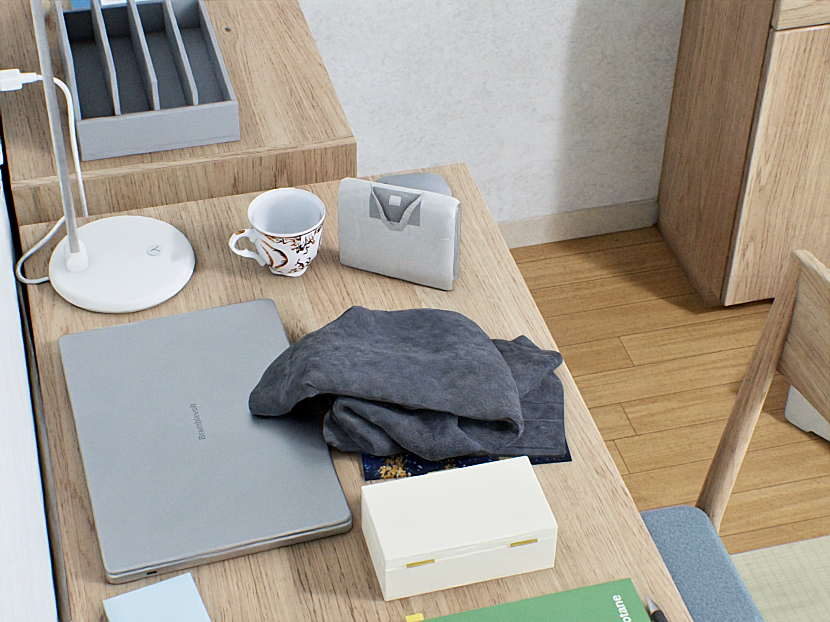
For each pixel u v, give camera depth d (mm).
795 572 2338
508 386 1494
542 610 1341
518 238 2879
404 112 2651
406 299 1663
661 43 2701
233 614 1354
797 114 2475
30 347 1865
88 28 2004
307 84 1965
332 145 1869
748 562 2350
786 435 2548
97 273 1660
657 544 1802
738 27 2477
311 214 1691
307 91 1953
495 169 2776
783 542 2381
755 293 2700
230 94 1854
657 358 2678
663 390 2620
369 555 1404
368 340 1536
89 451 1468
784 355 1713
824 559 2358
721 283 2693
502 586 1381
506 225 2852
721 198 2638
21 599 863
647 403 2596
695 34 2638
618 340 2710
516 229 2864
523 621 1333
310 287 1675
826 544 2380
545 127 2748
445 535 1353
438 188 1753
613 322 2744
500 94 2679
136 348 1573
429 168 1837
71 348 1572
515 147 2758
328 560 1399
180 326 1599
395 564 1338
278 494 1432
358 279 1686
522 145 2759
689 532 1817
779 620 2272
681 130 2757
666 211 2881
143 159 1841
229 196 1791
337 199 1790
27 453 1264
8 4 2090
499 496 1387
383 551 1339
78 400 1518
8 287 1443
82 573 1385
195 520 1407
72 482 1464
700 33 2618
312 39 2043
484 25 2585
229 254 1714
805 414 2536
